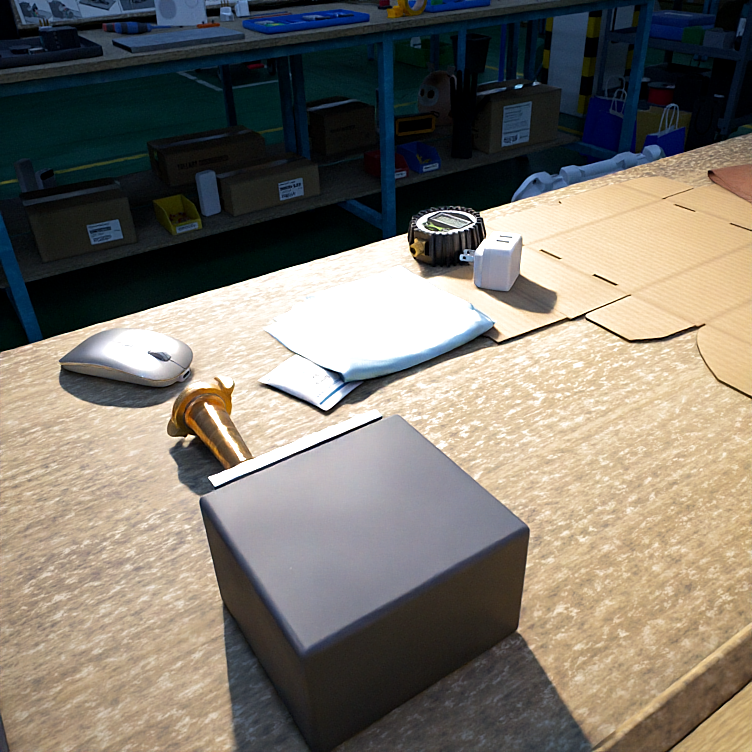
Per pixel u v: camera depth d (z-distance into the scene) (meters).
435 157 2.938
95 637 0.373
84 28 2.201
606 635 0.365
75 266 2.258
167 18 2.188
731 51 3.212
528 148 3.127
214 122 4.330
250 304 0.673
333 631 0.283
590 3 2.555
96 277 2.584
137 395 0.555
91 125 4.359
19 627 0.379
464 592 0.318
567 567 0.402
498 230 0.794
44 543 0.429
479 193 3.180
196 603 0.389
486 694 0.340
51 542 0.429
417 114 3.338
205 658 0.360
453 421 0.515
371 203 3.118
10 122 4.480
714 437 0.492
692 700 0.302
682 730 0.294
